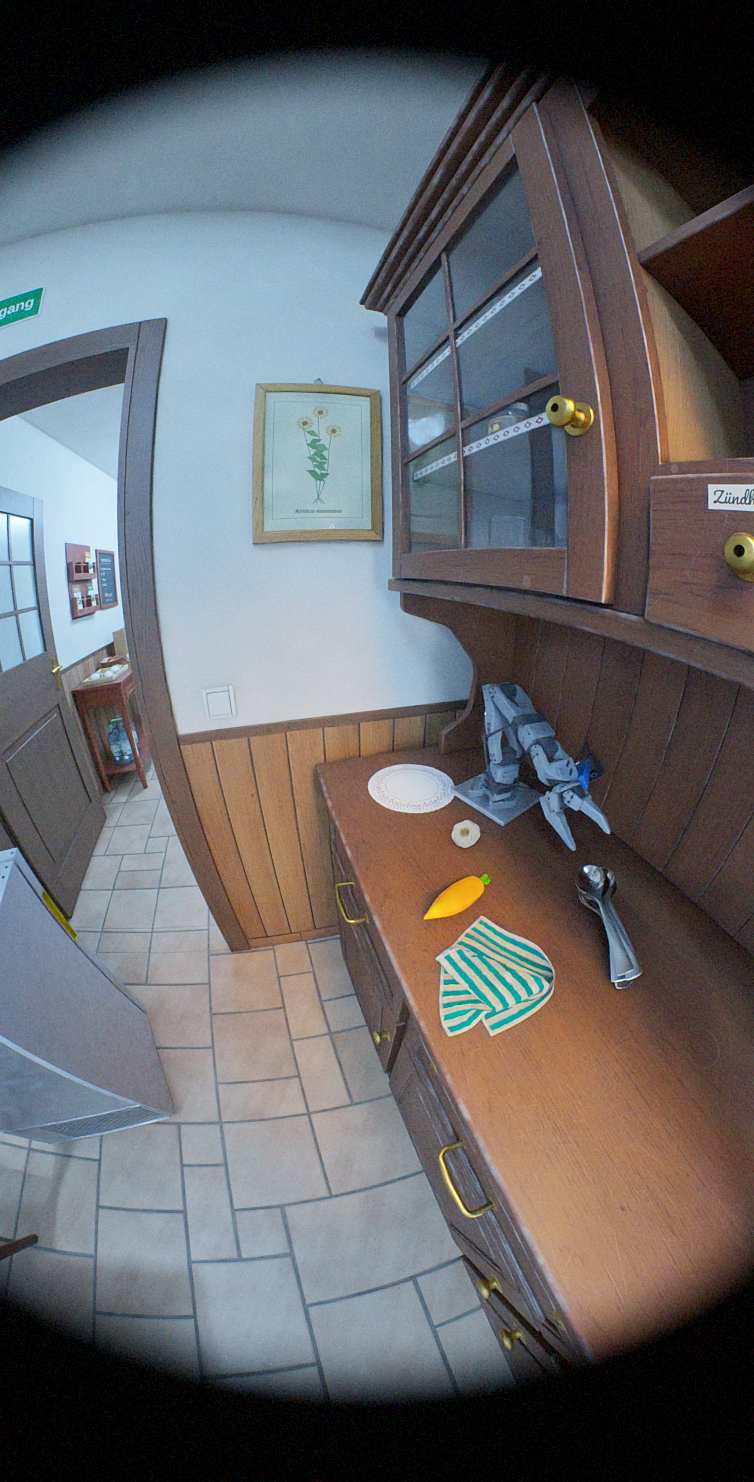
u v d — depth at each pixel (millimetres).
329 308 476
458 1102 207
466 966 359
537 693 774
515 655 833
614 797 569
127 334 364
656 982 276
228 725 864
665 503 155
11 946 359
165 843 1764
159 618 714
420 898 486
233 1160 433
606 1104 162
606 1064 204
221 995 993
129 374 423
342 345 540
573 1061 220
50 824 1220
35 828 1091
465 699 1037
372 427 646
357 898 665
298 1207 329
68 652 1796
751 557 98
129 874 1503
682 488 137
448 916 451
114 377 476
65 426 1082
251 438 606
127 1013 696
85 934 1098
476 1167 187
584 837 572
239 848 1009
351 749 985
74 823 1462
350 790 757
